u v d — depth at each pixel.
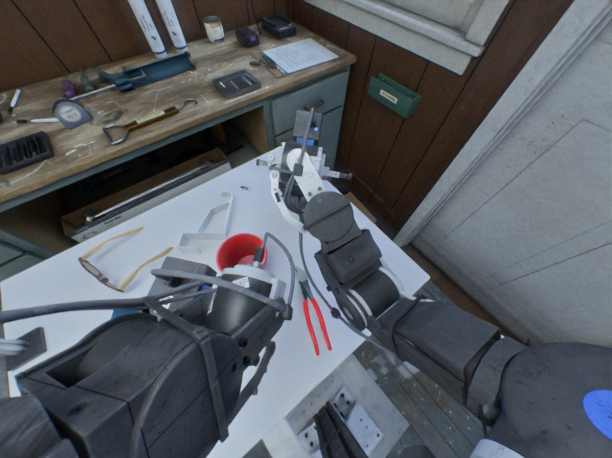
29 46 0.786
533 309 1.055
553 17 0.539
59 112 0.667
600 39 0.551
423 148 0.986
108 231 0.620
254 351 0.161
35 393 0.100
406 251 1.489
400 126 1.019
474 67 0.704
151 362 0.105
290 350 0.480
